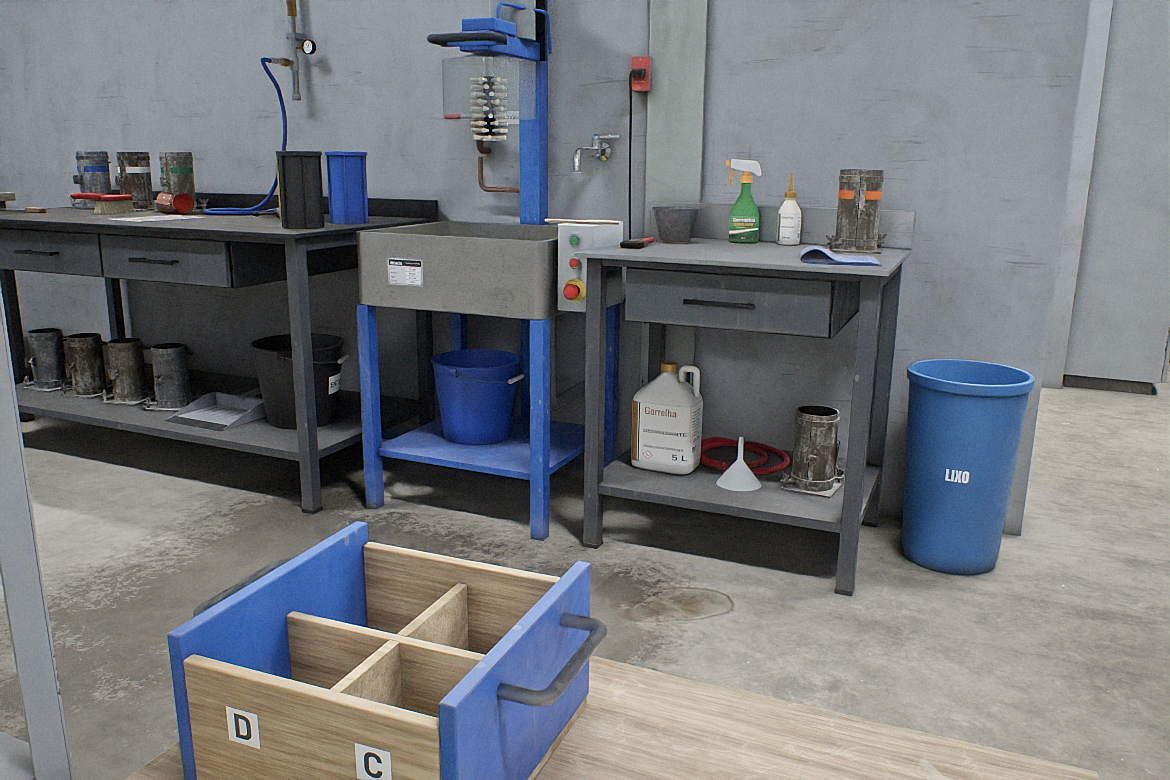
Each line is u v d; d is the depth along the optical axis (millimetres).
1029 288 2440
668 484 2436
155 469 3029
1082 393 4193
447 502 2784
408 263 2484
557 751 825
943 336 2552
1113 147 4014
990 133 2395
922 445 2315
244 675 700
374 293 2552
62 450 3203
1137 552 2486
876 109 2491
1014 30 2321
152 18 3392
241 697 704
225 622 761
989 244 2455
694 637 2024
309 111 3209
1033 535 2594
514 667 716
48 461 3088
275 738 700
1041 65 2315
